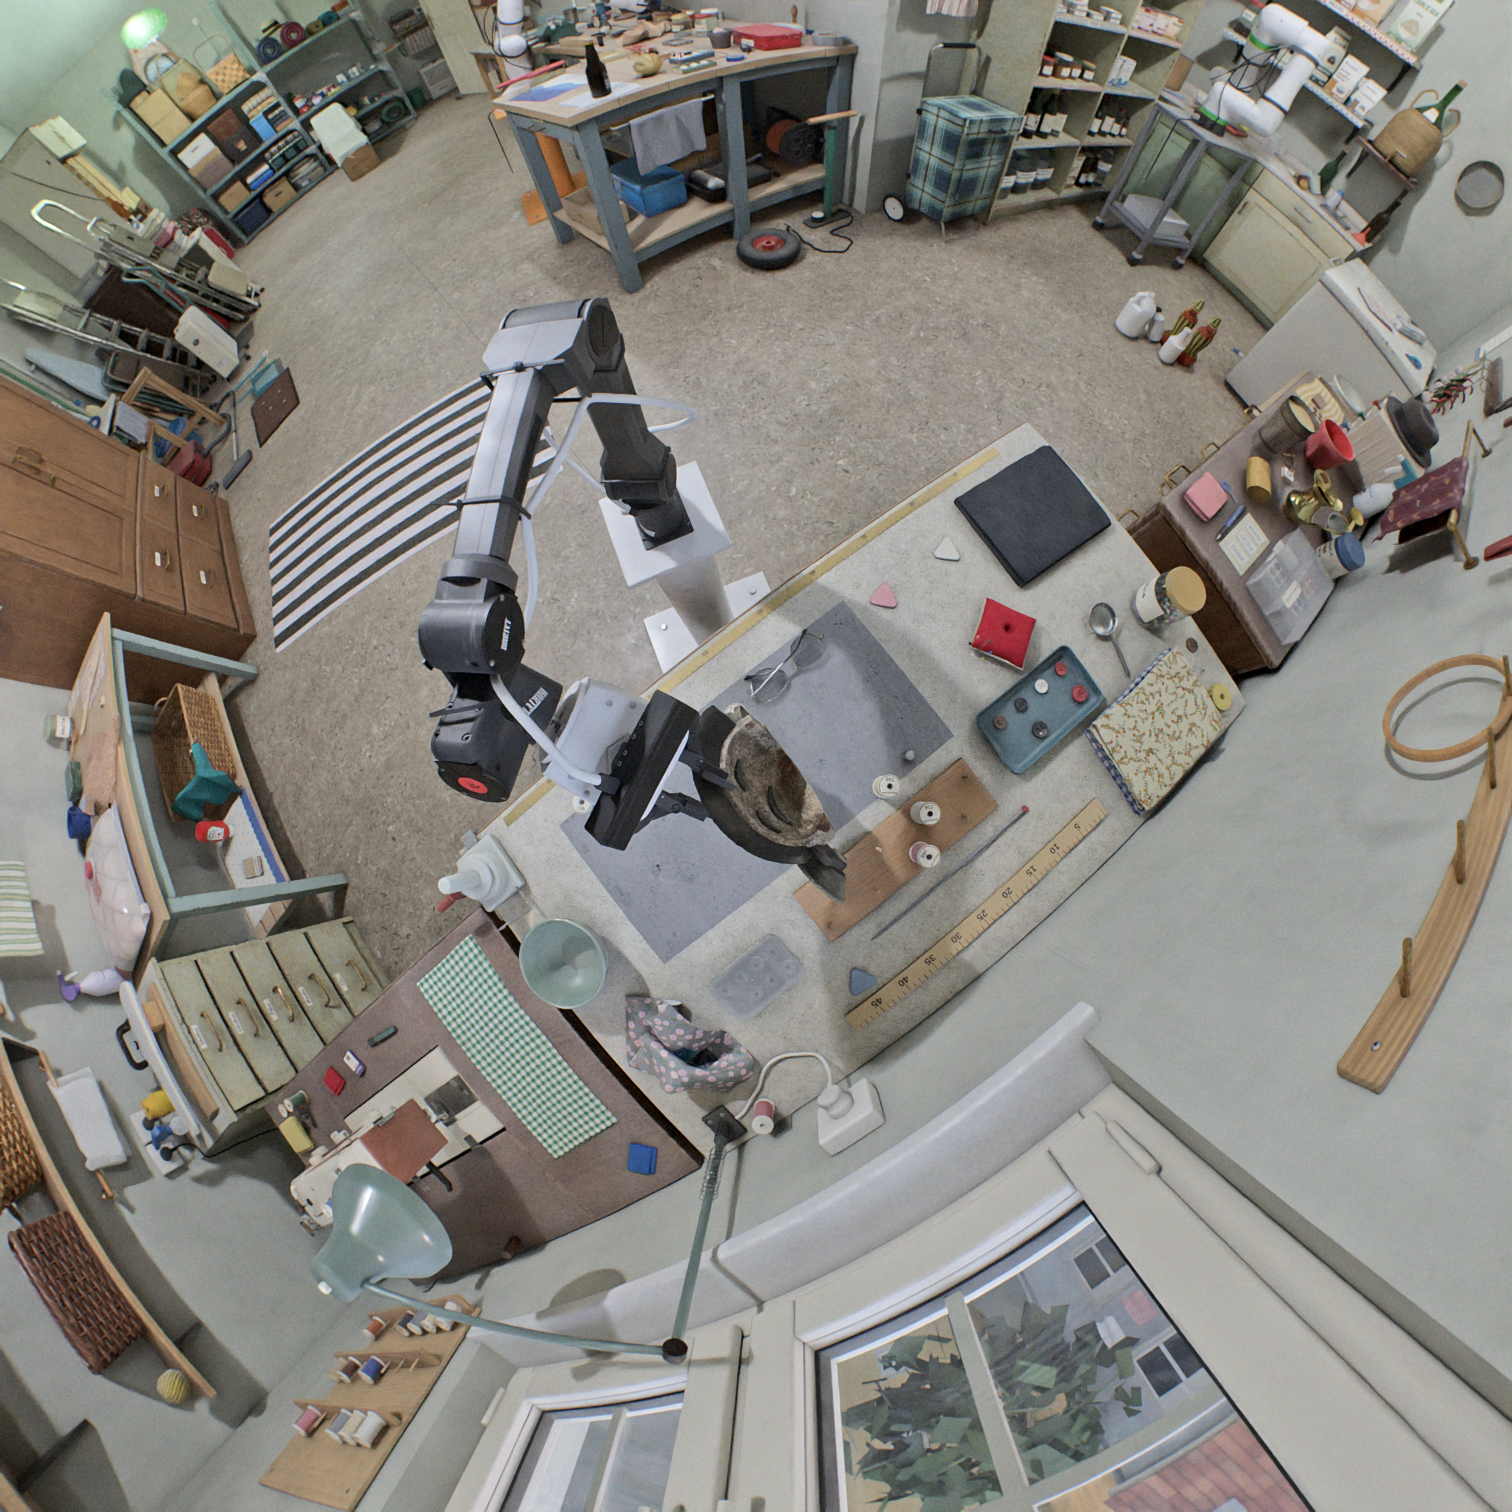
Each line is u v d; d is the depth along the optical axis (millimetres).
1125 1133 371
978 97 993
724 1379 329
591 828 401
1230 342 1646
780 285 1644
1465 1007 145
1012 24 600
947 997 745
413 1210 335
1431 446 518
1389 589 563
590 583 1567
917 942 751
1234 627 790
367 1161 500
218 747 1313
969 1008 691
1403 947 188
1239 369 1489
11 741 489
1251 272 1435
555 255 1677
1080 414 1603
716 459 1591
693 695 775
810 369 1614
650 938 753
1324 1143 181
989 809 752
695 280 1650
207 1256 417
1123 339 1633
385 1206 319
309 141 1409
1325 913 335
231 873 1288
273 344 1704
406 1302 249
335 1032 1121
